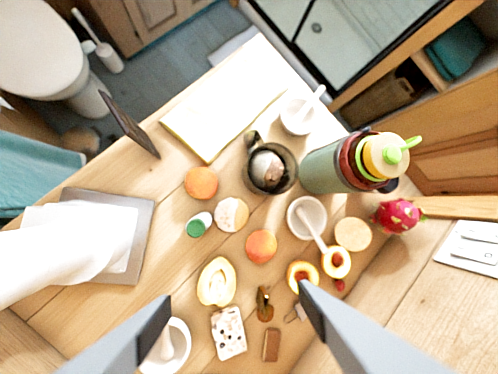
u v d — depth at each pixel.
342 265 0.453
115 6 0.978
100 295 0.384
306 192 0.493
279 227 0.470
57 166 0.690
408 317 0.359
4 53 0.767
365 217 0.520
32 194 0.478
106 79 1.261
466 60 0.894
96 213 0.322
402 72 1.346
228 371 0.417
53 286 0.371
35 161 0.606
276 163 0.387
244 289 0.440
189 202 0.434
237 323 0.417
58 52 0.807
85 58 0.890
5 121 0.824
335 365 0.387
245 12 1.481
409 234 0.493
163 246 0.415
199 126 0.445
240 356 0.425
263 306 0.392
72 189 0.383
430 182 1.517
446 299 0.339
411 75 1.323
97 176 0.403
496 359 0.254
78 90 0.916
